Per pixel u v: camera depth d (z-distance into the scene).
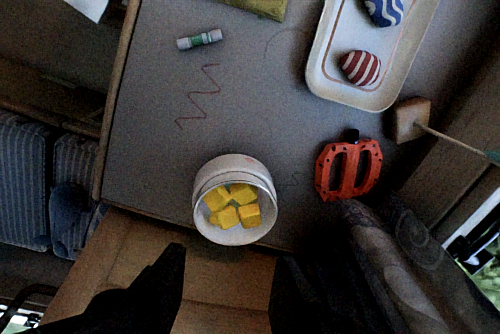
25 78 0.783
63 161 0.650
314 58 0.279
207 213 0.337
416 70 0.307
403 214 0.316
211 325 0.297
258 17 0.256
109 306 0.055
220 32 0.249
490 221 0.292
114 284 0.291
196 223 0.304
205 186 0.297
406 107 0.307
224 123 0.317
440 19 0.275
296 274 0.085
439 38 0.287
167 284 0.072
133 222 0.398
